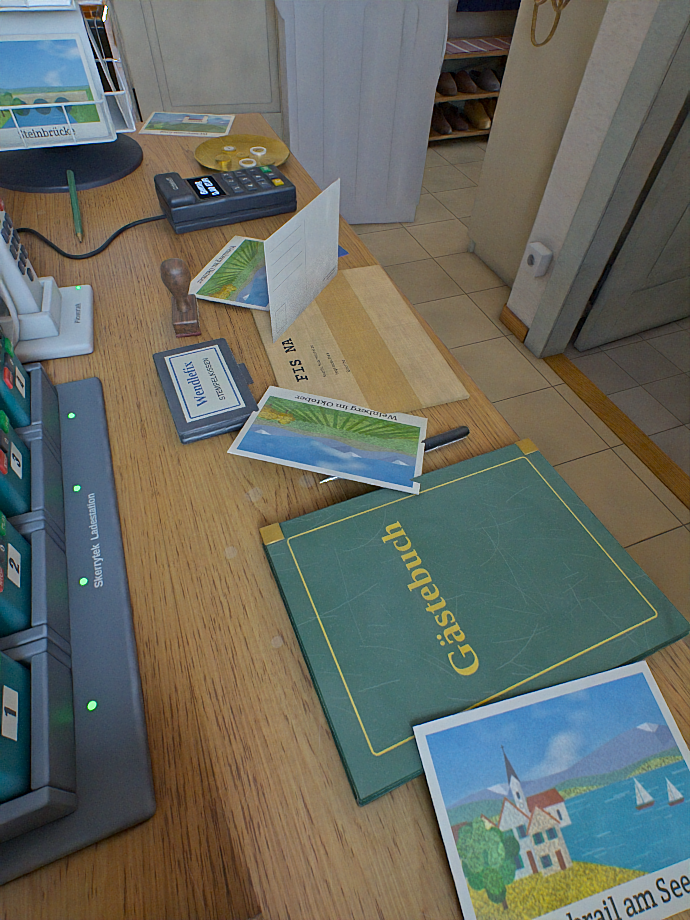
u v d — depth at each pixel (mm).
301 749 282
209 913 238
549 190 1588
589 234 1475
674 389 1748
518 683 287
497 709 276
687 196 1485
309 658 292
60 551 328
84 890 242
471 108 3111
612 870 248
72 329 492
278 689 301
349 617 308
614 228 1480
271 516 378
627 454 1550
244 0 2362
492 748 266
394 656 294
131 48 2390
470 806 253
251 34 2459
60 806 236
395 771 258
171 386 439
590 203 1444
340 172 2242
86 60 630
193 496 387
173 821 260
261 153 795
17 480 317
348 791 270
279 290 473
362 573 327
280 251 449
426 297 2055
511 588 324
